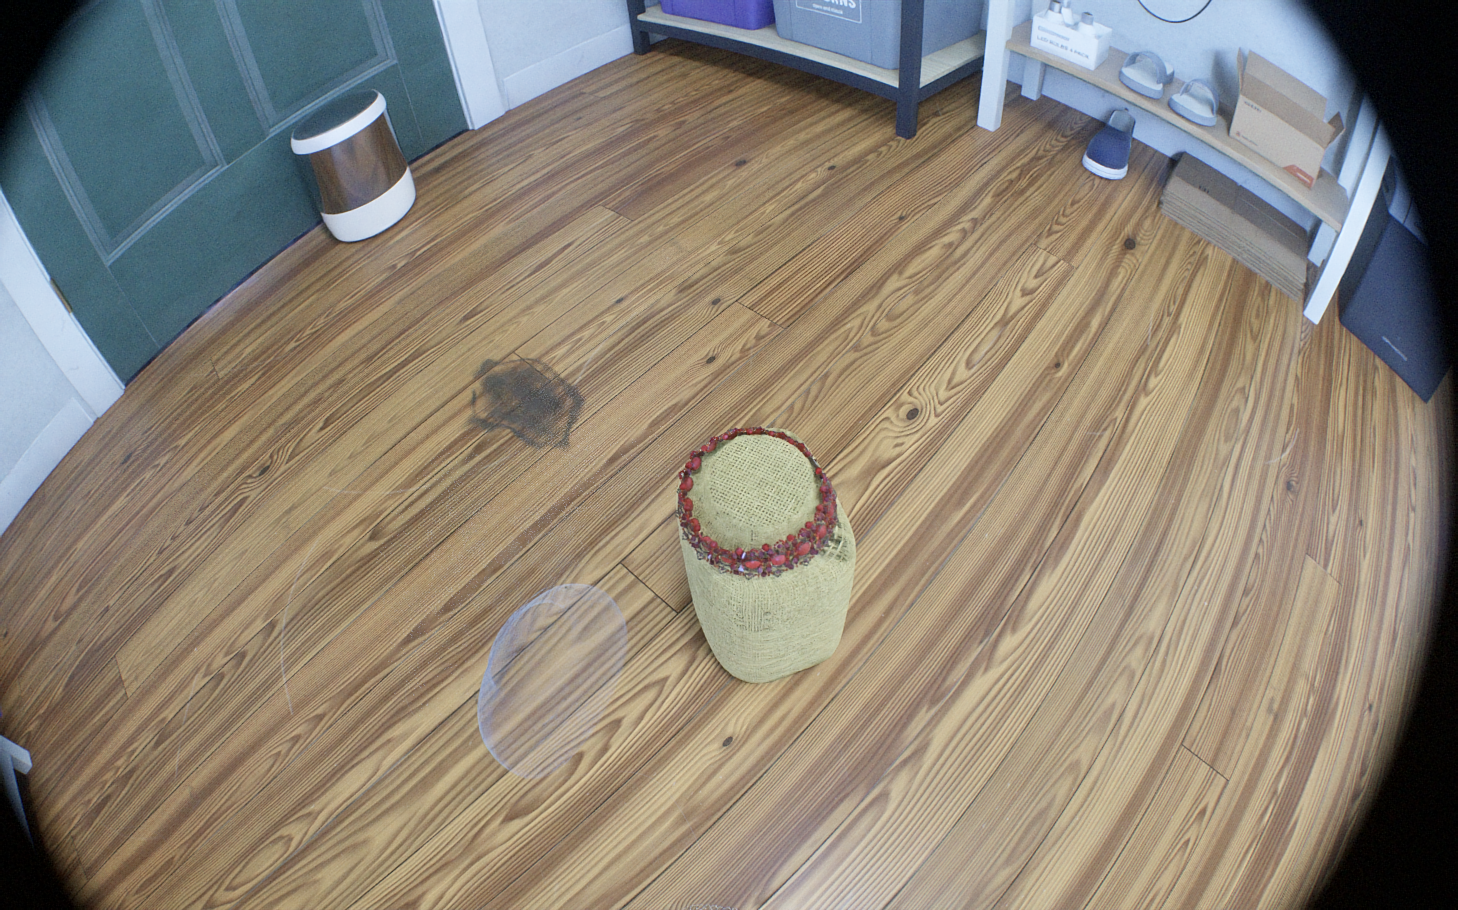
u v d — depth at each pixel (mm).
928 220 1075
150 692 691
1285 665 571
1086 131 1267
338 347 1034
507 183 1261
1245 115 822
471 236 1165
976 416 835
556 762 639
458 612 745
